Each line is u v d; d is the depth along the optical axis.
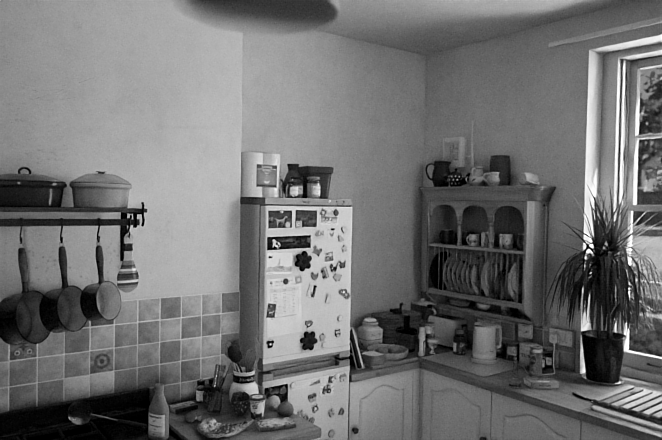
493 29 3.691
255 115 3.537
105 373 2.573
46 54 2.402
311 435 2.460
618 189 3.397
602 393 3.026
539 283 3.504
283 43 3.637
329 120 3.864
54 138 2.429
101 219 2.398
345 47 3.923
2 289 2.334
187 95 2.765
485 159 3.928
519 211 3.694
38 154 2.396
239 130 2.931
